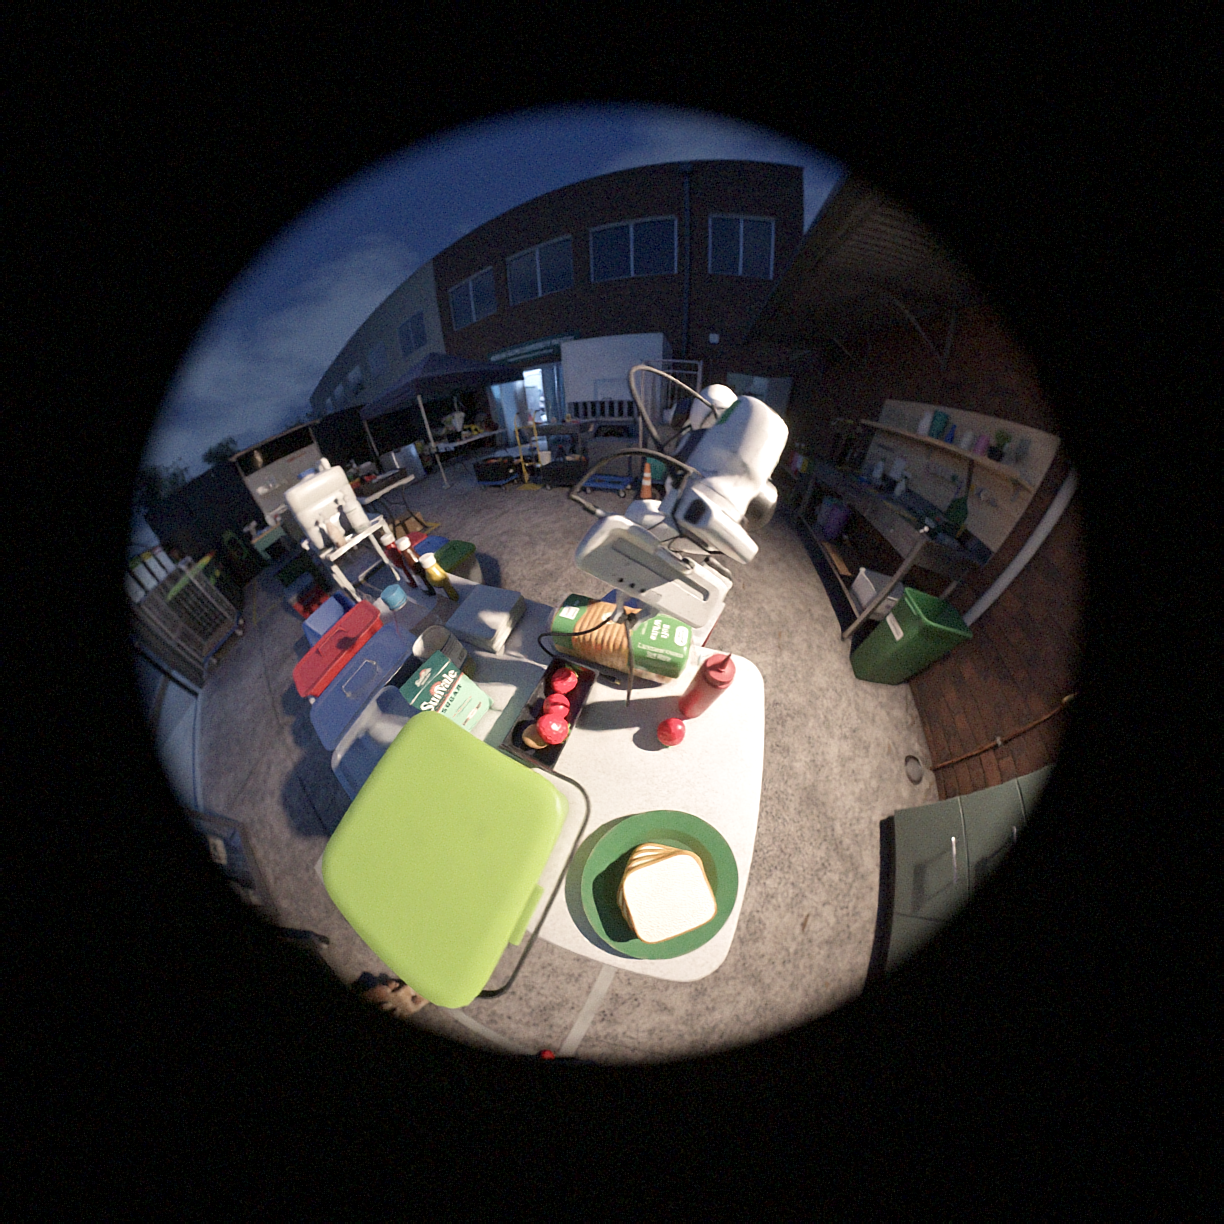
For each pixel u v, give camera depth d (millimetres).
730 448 197
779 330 1773
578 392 4182
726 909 145
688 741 363
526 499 3098
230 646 1012
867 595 1116
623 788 311
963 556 533
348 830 93
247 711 652
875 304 614
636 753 354
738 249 2092
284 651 1147
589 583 1774
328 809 499
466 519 2756
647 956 106
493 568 1950
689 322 3606
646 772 329
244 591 1851
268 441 1662
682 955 102
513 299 4051
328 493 622
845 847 433
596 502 2896
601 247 2770
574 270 3248
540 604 625
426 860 97
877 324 856
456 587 684
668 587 275
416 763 159
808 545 2151
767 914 336
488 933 64
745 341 2286
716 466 209
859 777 637
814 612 1461
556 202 1867
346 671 374
